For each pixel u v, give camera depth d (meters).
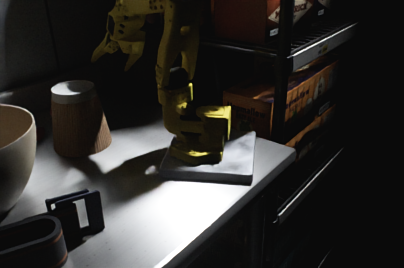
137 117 0.835
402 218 1.856
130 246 0.497
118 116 0.841
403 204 1.947
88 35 0.958
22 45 0.837
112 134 0.768
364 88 1.378
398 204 1.948
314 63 1.059
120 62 1.060
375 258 1.638
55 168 0.663
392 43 1.439
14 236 0.458
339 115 1.247
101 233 0.519
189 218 0.542
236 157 0.649
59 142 0.691
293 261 1.328
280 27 0.705
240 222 1.046
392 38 1.428
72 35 0.924
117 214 0.553
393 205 1.942
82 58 0.963
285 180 1.018
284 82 0.748
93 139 0.693
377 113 1.432
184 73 0.642
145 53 1.123
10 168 0.498
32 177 0.640
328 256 1.448
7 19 0.798
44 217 0.466
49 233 0.477
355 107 1.358
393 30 1.416
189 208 0.561
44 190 0.607
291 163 0.703
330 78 1.071
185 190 0.600
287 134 0.940
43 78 0.896
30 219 0.463
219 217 0.548
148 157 0.688
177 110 0.654
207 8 0.864
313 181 1.061
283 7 0.687
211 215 0.547
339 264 1.613
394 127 1.847
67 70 0.939
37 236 0.473
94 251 0.490
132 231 0.521
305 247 1.389
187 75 0.650
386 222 1.833
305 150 1.070
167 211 0.556
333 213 1.582
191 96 0.665
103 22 0.982
